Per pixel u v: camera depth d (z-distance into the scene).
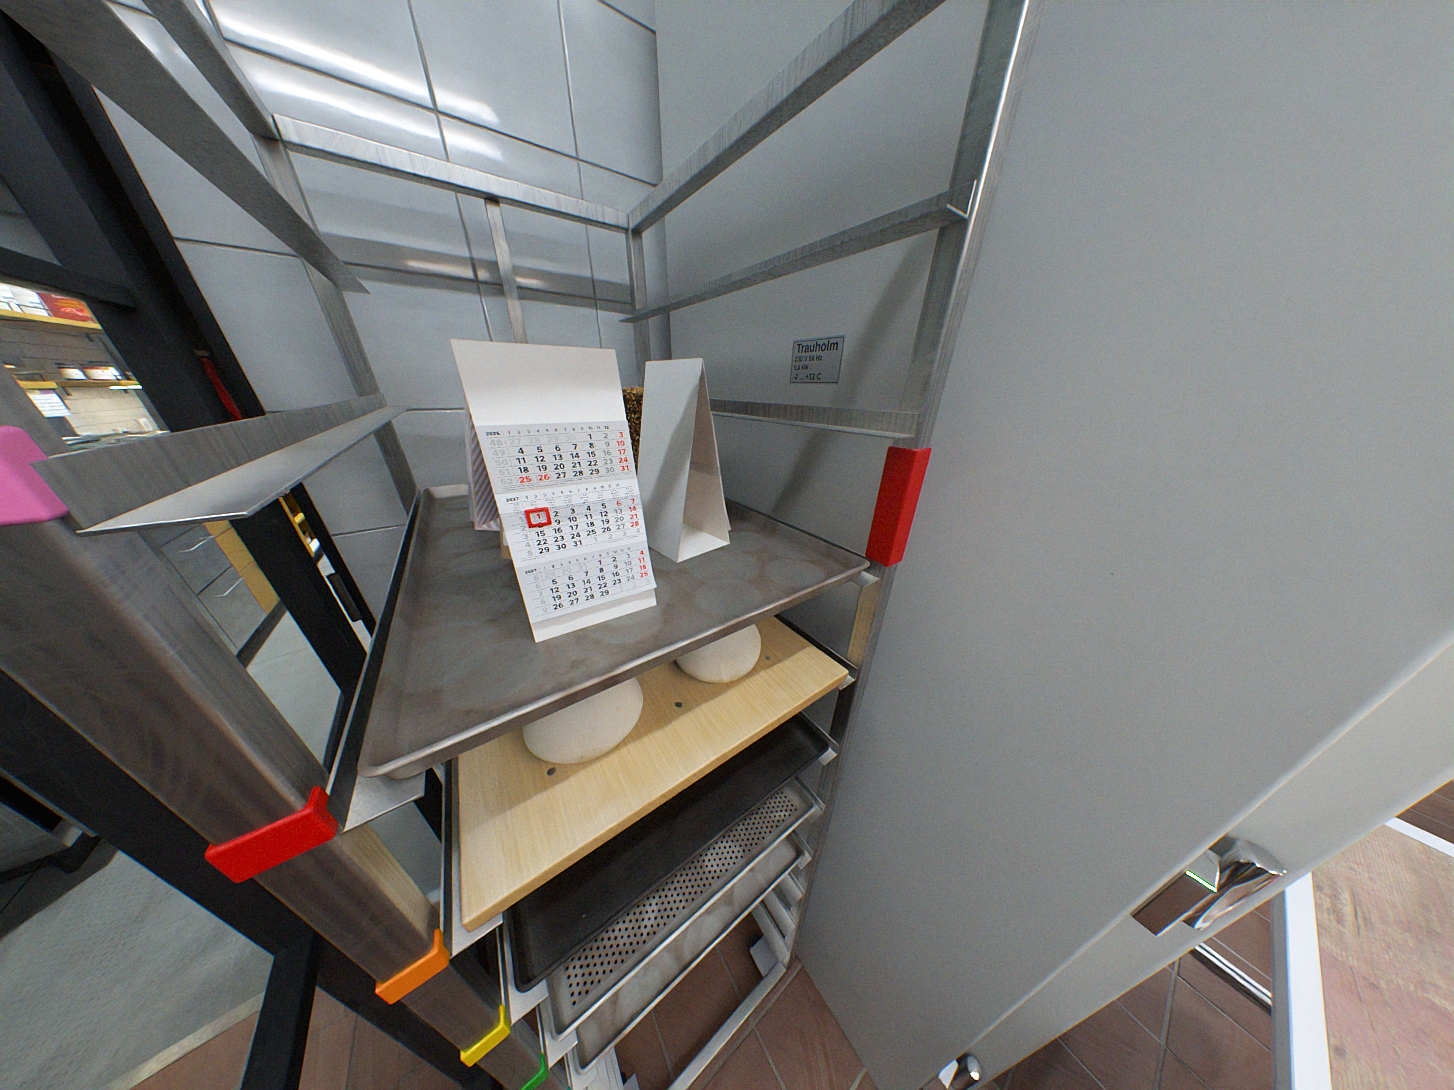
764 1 0.407
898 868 0.578
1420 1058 0.407
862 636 0.418
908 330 0.368
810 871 0.660
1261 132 0.197
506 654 0.262
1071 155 0.253
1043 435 0.302
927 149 0.319
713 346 0.637
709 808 0.440
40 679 0.096
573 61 0.577
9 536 0.086
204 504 0.114
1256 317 0.211
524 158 0.586
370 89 0.481
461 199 0.563
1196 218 0.219
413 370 0.603
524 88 0.558
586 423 0.261
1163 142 0.222
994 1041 0.603
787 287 0.477
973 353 0.328
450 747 0.183
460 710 0.217
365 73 0.473
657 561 0.402
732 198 0.517
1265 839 0.308
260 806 0.135
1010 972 0.456
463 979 0.236
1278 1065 0.415
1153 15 0.214
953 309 0.270
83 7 0.115
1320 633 0.219
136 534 0.109
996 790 0.412
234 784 0.128
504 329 0.651
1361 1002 0.444
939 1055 0.609
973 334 0.324
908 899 0.577
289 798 0.139
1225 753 0.263
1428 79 0.163
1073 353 0.276
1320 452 0.205
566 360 0.247
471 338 0.630
